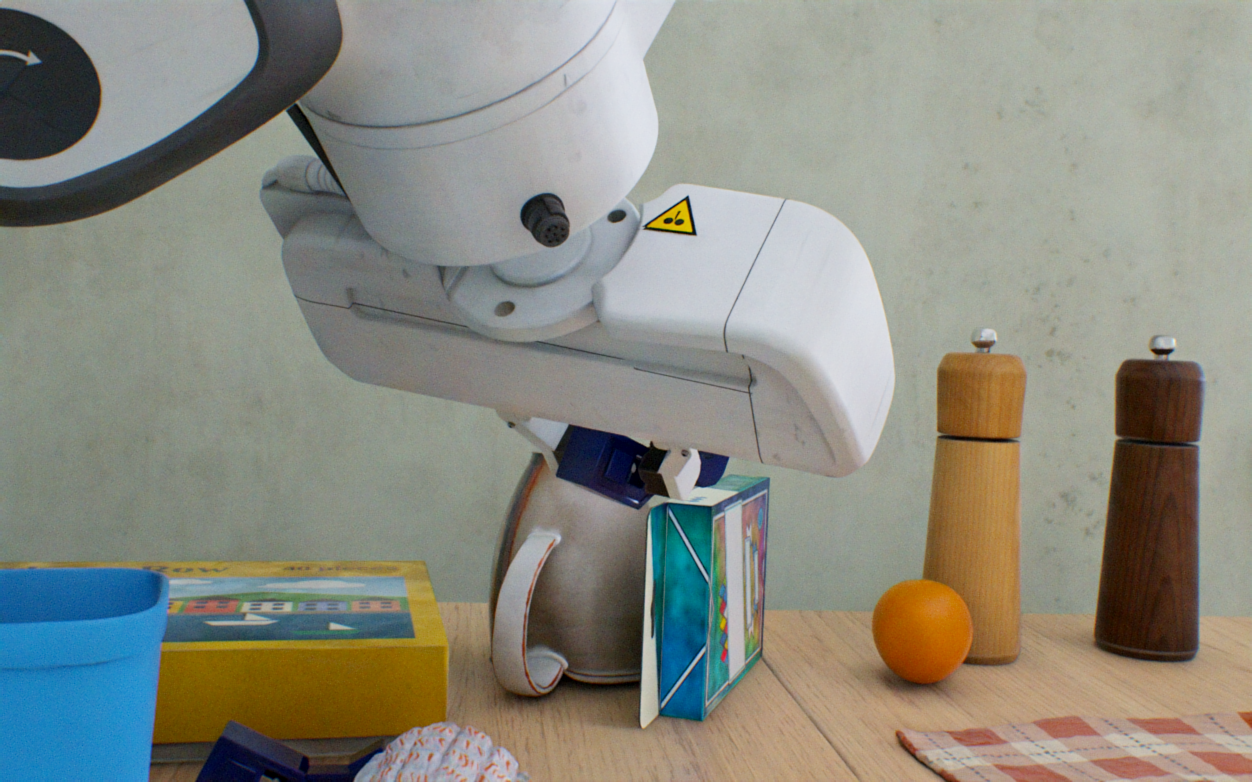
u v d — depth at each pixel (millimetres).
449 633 681
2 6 225
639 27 384
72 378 853
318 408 873
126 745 296
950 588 620
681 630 548
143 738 303
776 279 333
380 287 394
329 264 395
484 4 274
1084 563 942
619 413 393
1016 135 921
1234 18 936
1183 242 939
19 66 233
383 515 881
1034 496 935
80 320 852
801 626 738
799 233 343
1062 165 926
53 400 852
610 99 307
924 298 919
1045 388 932
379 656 482
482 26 277
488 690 580
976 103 917
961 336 923
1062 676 651
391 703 484
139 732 300
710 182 897
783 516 914
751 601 627
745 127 898
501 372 403
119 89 242
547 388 399
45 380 851
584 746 508
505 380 406
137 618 291
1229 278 945
